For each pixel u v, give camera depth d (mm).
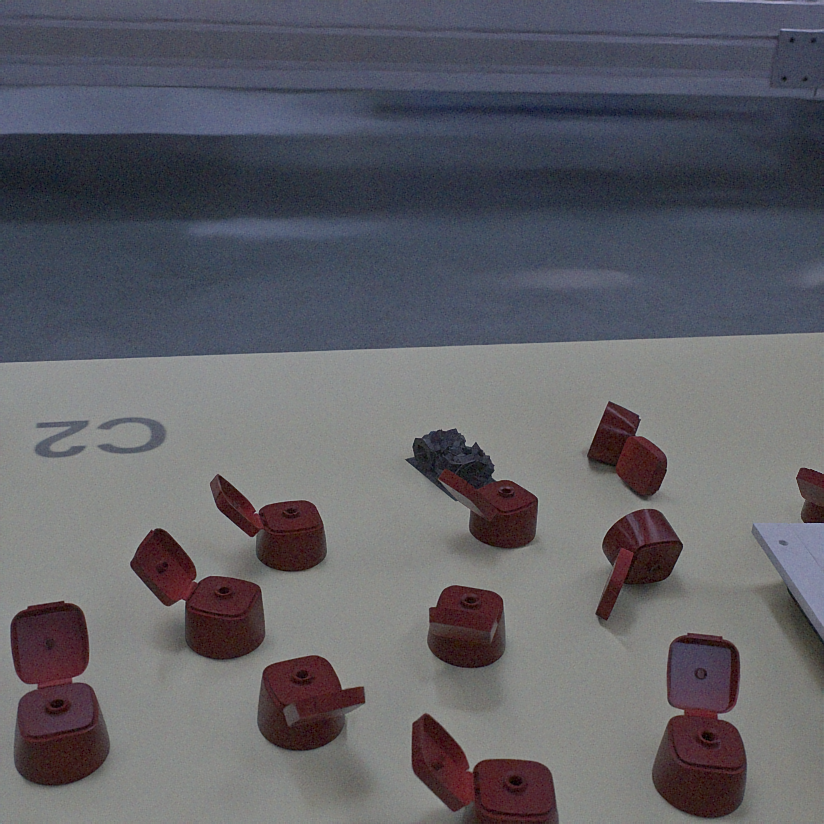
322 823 435
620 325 1309
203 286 1340
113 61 1471
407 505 648
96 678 501
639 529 576
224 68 1506
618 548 579
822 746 490
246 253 1453
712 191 1865
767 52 1659
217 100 2258
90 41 1445
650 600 579
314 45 1510
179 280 1353
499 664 527
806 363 868
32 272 1347
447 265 1459
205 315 1261
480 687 511
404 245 1521
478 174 1872
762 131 2308
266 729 471
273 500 644
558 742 483
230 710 488
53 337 1183
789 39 1655
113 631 531
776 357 875
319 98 2334
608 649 541
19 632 470
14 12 1411
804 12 1645
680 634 555
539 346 866
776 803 459
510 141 2096
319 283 1372
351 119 2179
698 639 479
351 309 1303
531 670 524
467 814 429
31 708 449
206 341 1197
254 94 2331
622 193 1821
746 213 1760
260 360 813
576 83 1617
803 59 1674
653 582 590
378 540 613
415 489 664
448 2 1525
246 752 467
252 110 2197
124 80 1478
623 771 470
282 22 1496
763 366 858
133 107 2158
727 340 900
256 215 1599
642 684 520
